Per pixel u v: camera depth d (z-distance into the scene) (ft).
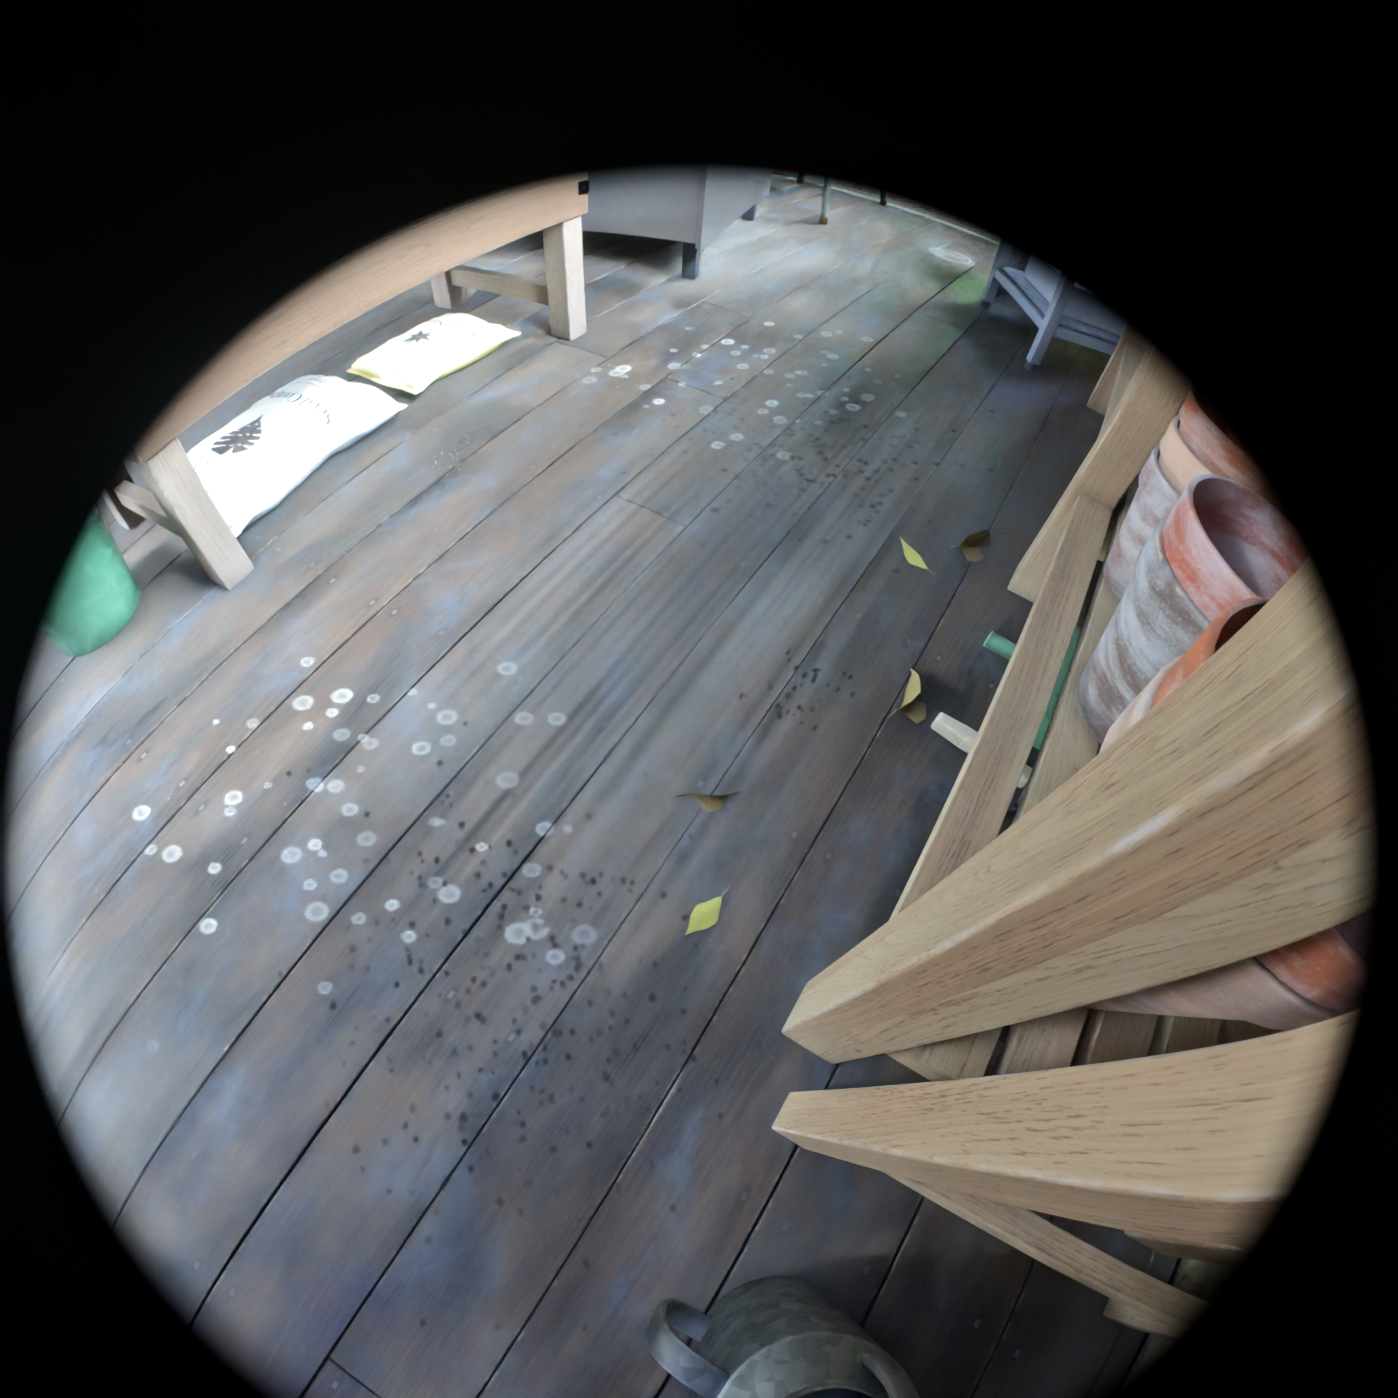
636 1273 1.898
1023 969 0.901
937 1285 1.924
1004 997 1.011
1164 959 0.689
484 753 2.623
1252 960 0.902
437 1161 1.992
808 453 3.613
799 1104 1.902
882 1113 1.189
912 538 3.356
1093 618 2.256
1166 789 0.552
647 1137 2.070
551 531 3.189
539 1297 1.849
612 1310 1.848
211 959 2.196
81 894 2.245
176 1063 2.033
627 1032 2.206
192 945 2.210
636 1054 2.178
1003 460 3.777
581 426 3.593
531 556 3.106
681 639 2.939
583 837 2.498
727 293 4.518
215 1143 1.940
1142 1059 0.570
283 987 2.178
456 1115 2.056
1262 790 0.444
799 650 2.960
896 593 3.165
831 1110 1.535
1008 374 4.326
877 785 2.683
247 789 2.487
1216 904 0.572
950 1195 1.489
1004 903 0.826
